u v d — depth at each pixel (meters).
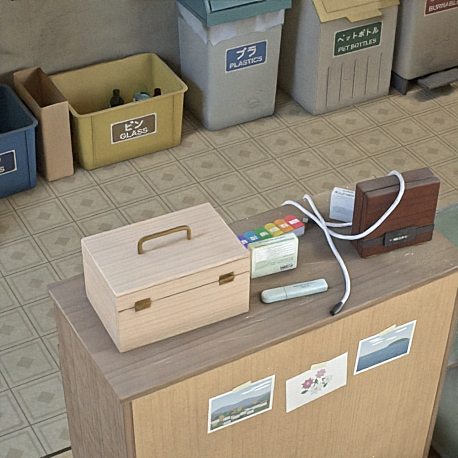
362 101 4.099
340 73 3.956
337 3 3.793
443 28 4.044
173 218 2.084
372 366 2.266
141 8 3.834
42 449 2.725
